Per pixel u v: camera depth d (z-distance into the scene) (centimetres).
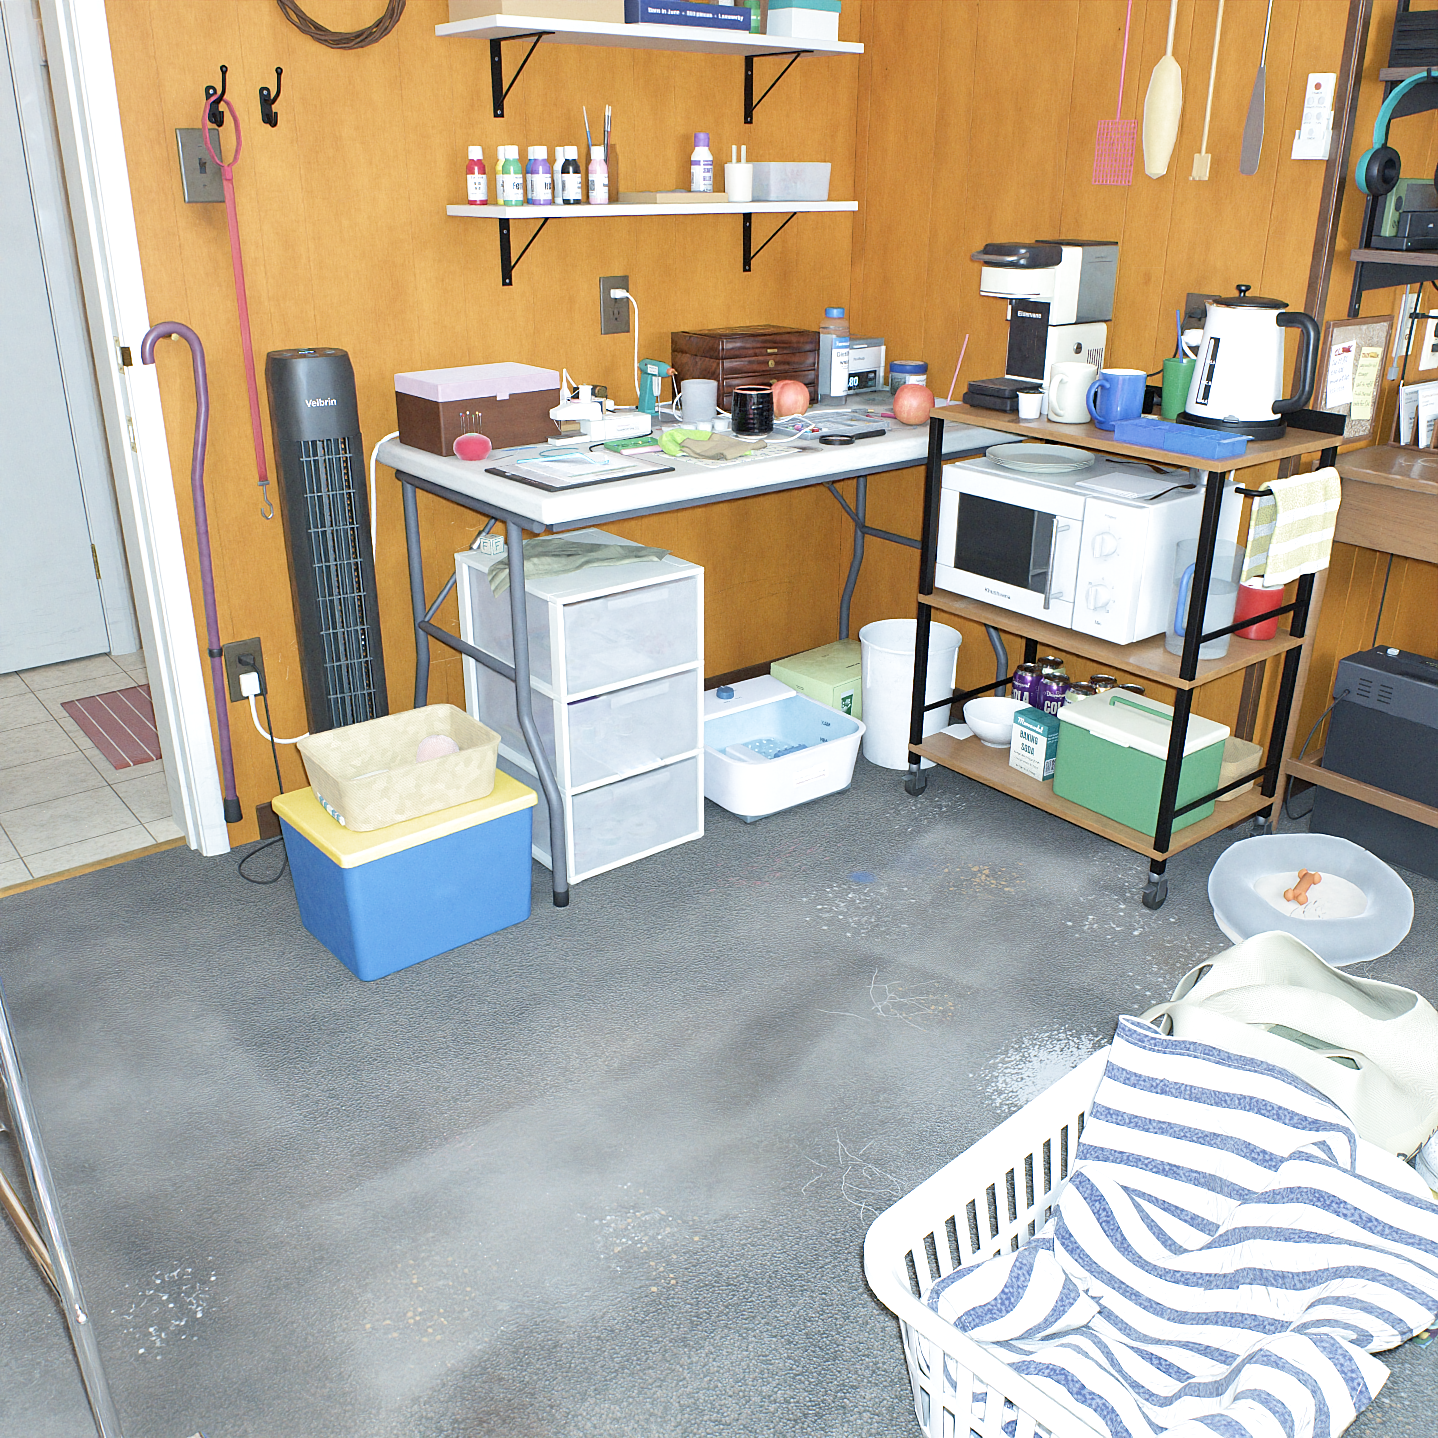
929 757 266.6
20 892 236.6
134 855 249.2
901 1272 129.8
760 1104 184.4
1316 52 212.1
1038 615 239.0
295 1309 150.2
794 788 263.1
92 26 194.8
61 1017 201.8
